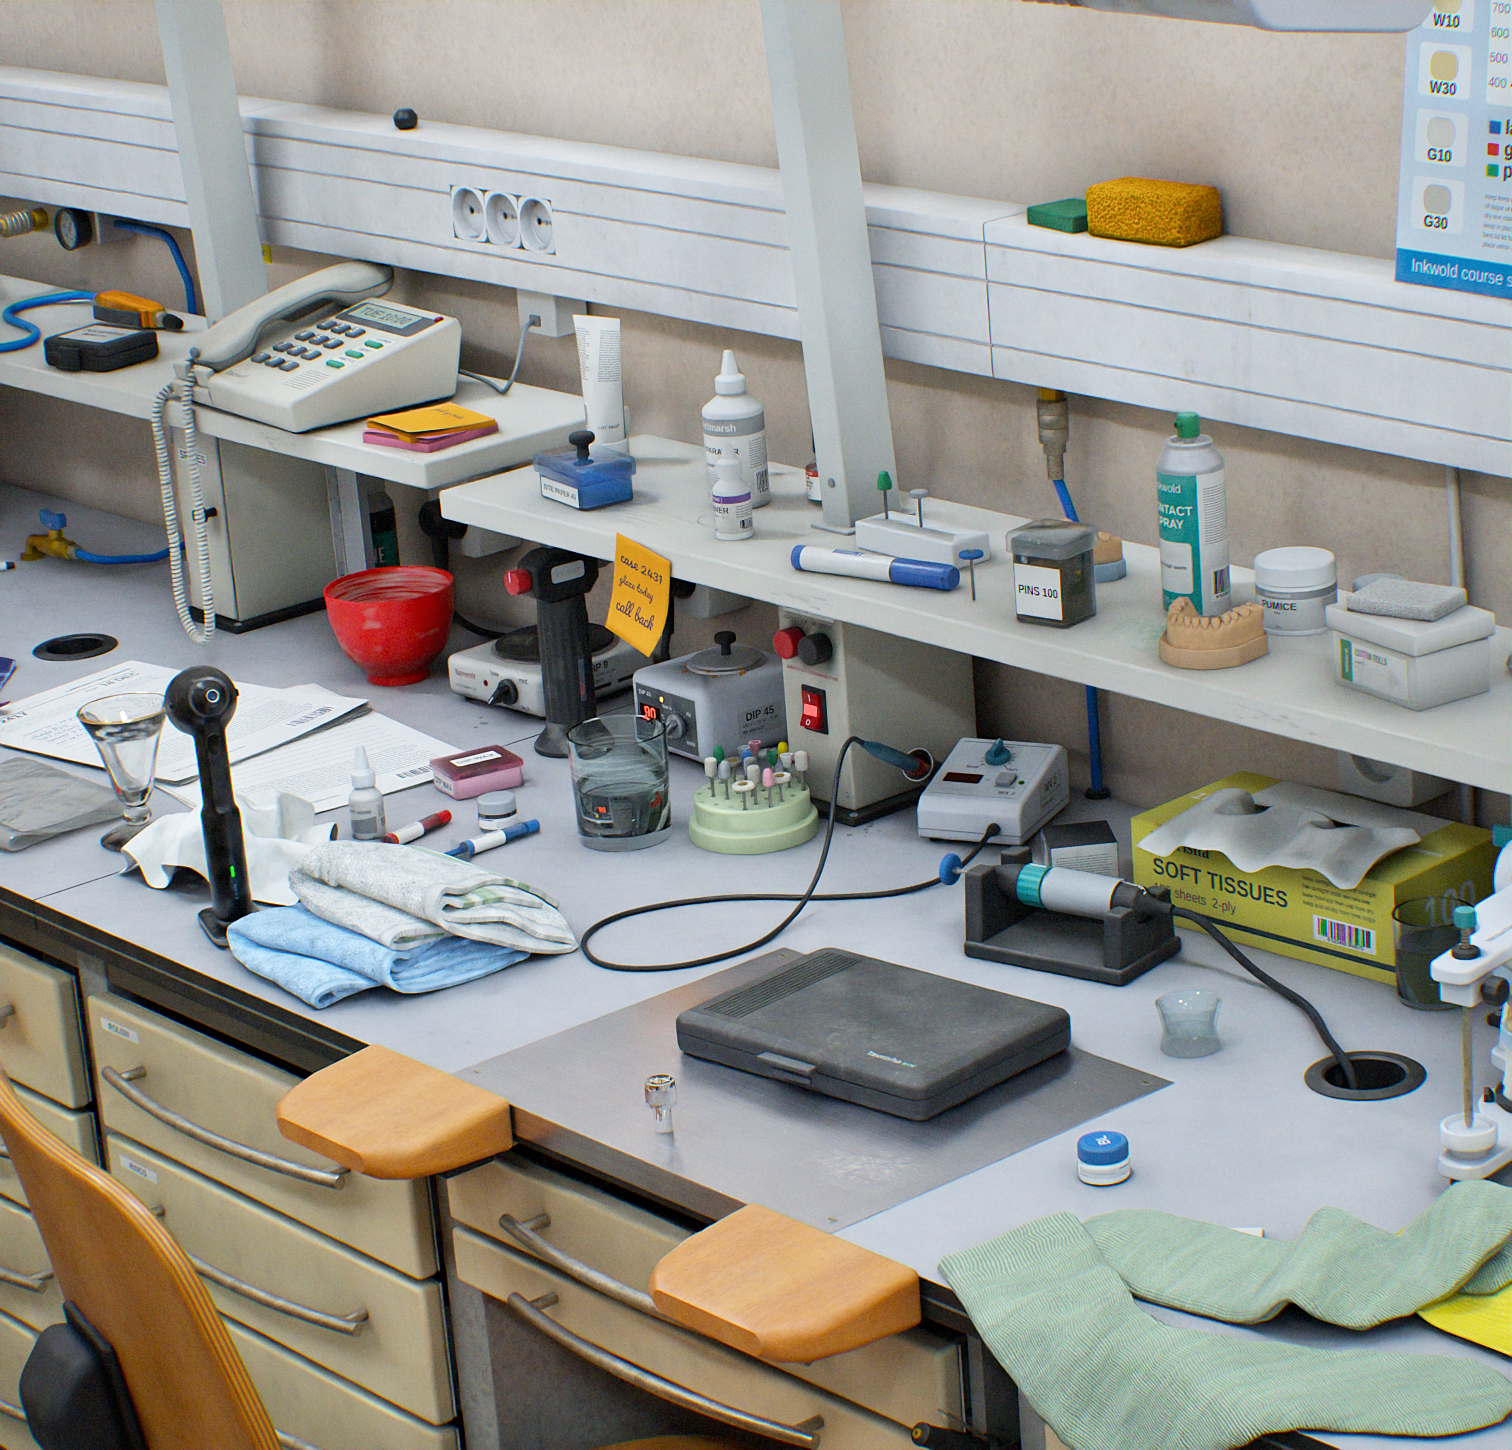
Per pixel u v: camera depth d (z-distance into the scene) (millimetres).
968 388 3136
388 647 3485
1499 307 2639
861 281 3053
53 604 3838
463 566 3701
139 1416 2412
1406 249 2707
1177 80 2888
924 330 3065
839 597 2952
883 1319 2365
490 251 3449
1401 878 2717
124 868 3141
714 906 2970
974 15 3027
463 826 3172
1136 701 3082
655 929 2936
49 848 3197
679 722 3247
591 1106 2648
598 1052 2731
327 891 2926
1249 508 2942
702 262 3241
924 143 3103
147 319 3846
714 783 3124
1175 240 2857
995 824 3025
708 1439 2872
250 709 3475
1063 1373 2274
